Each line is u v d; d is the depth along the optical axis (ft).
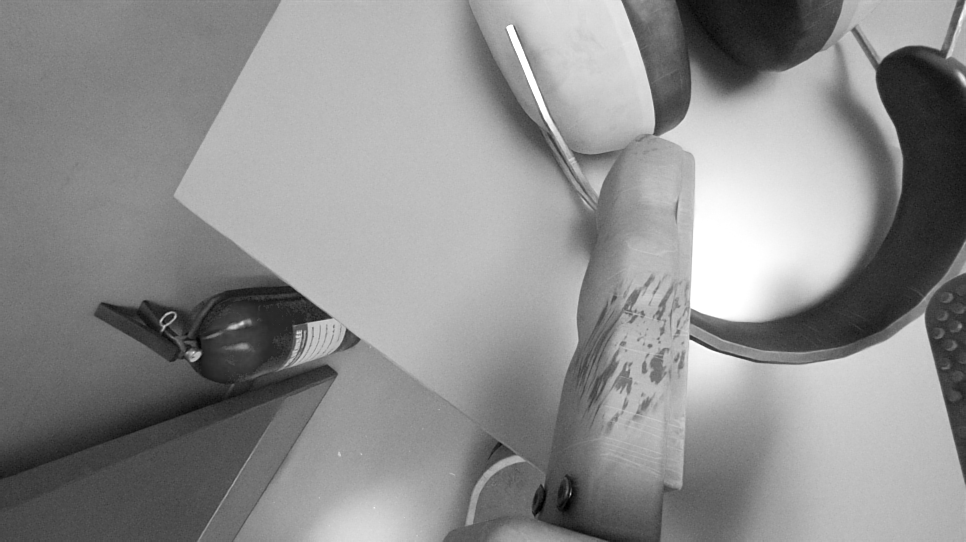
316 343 3.179
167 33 1.795
